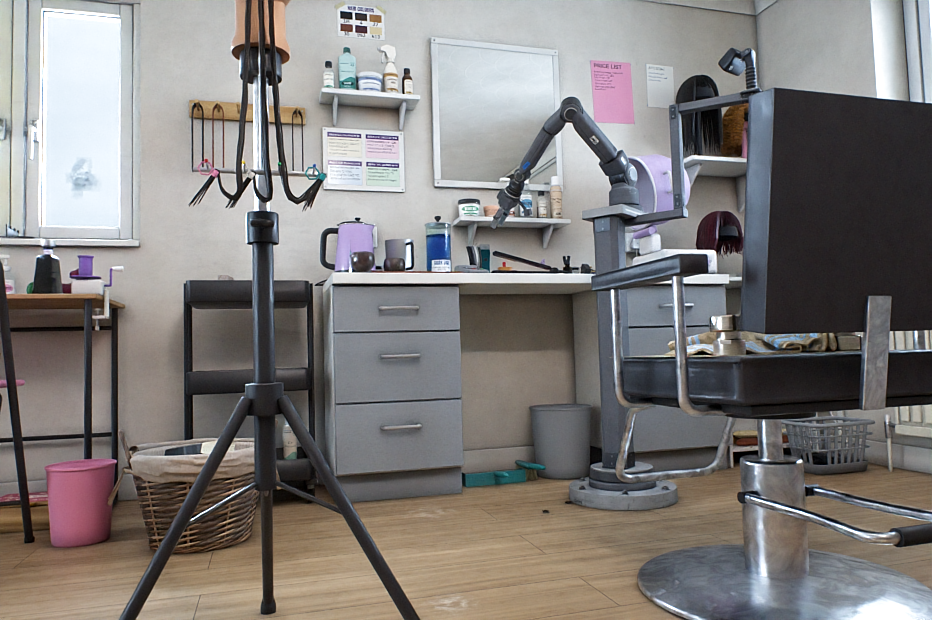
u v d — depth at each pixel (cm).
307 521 213.4
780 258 112.3
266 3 111.8
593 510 217.0
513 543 182.3
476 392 295.3
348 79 279.1
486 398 296.4
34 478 246.6
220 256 269.4
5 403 245.5
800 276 113.6
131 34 282.3
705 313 278.6
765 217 112.3
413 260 268.2
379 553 105.5
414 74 296.5
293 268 277.0
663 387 140.1
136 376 258.2
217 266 268.8
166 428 259.9
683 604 130.6
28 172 268.4
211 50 273.4
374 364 239.5
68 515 190.2
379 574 104.5
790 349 135.7
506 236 303.7
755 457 145.5
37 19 272.7
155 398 259.5
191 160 268.6
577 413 271.3
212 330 266.8
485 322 298.4
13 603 146.5
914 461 264.9
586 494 221.9
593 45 322.2
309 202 106.4
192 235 267.0
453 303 248.9
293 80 281.8
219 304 239.7
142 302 260.4
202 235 268.0
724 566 146.2
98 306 244.1
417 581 153.9
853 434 265.2
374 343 239.9
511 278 253.5
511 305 302.3
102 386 254.7
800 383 120.5
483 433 295.0
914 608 124.3
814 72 313.0
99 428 253.5
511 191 253.7
